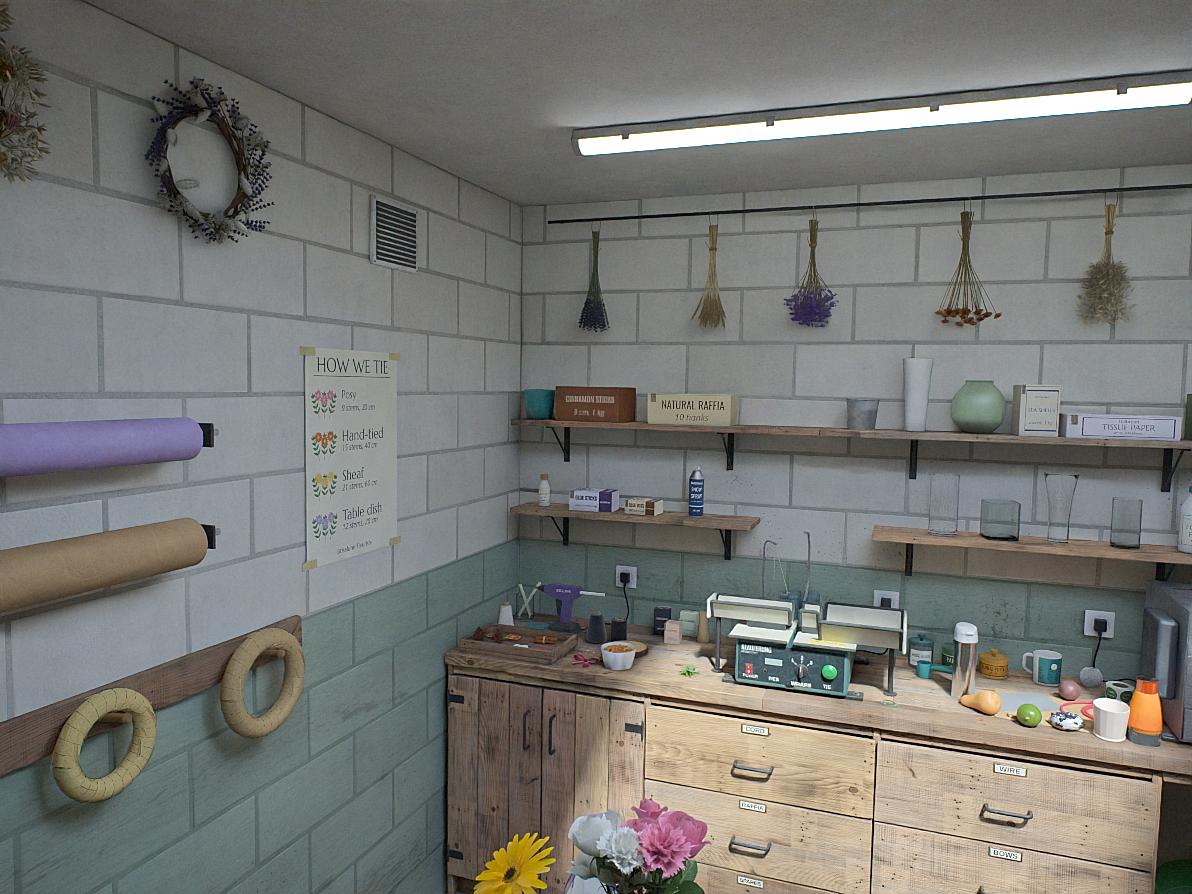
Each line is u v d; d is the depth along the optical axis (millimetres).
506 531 3386
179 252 1833
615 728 2721
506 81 1993
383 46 1797
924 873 2413
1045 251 2754
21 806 1551
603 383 3320
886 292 2931
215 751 1986
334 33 1734
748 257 3090
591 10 1608
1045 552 2607
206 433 1799
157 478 1802
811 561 3081
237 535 2025
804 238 3016
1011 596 2852
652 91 2045
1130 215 2665
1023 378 2799
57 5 1553
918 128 2300
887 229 2917
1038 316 2772
